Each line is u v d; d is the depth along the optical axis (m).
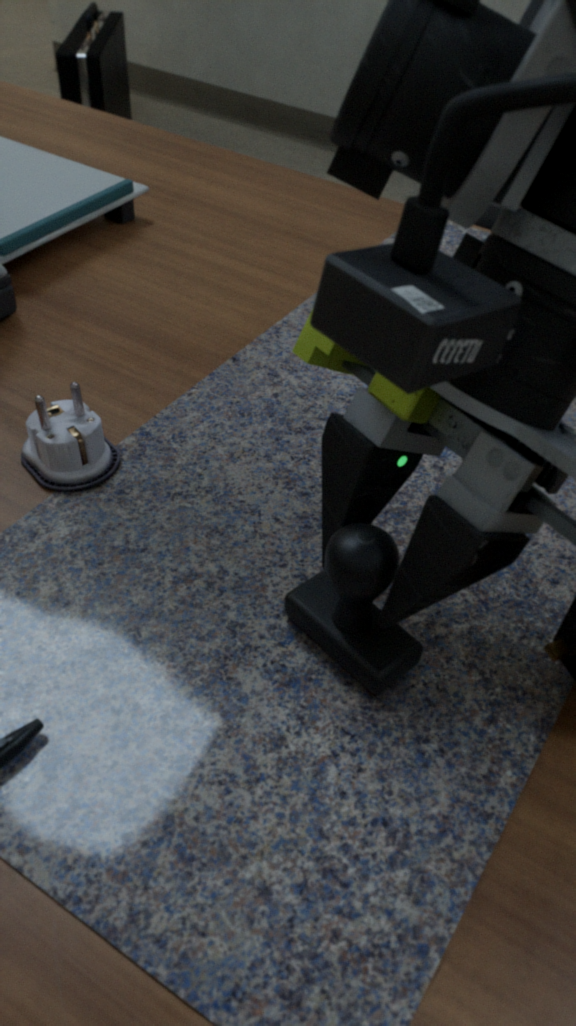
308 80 2.625
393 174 2.598
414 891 0.285
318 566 0.391
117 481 0.427
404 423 0.317
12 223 0.578
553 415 0.291
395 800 0.309
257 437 0.458
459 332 0.224
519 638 0.366
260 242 0.627
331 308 0.237
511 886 0.289
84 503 0.414
